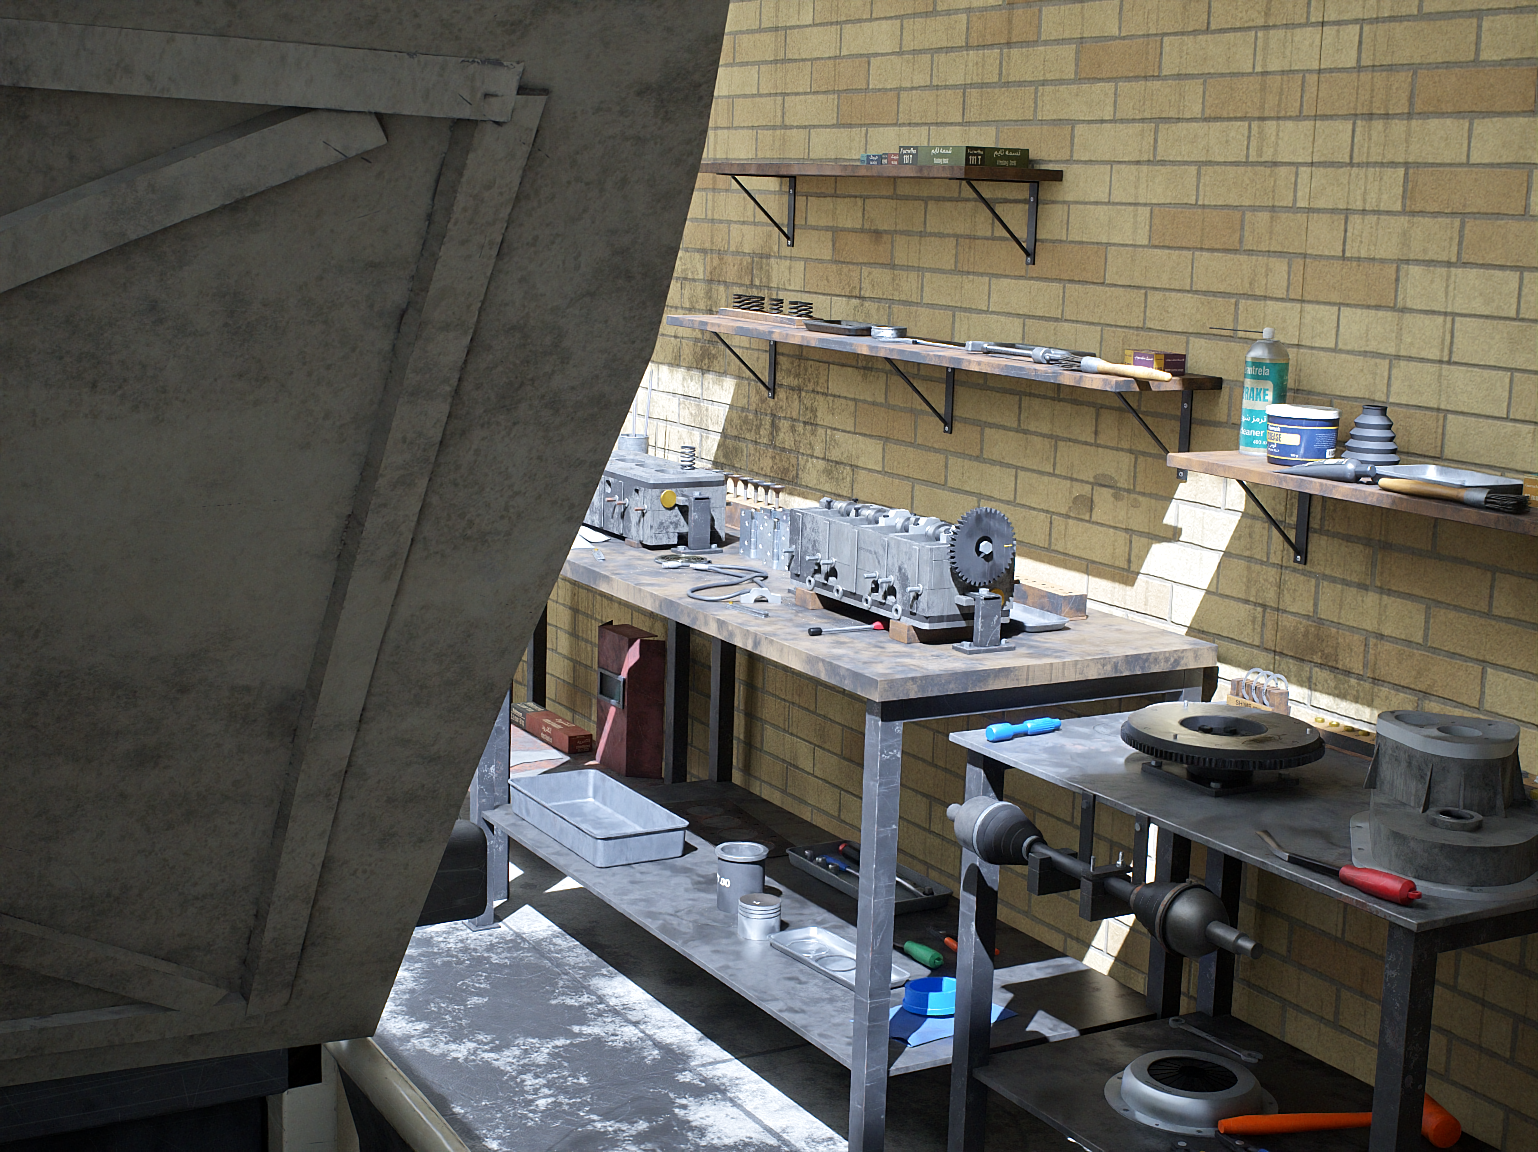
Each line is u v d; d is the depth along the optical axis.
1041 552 3.828
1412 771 2.593
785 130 4.508
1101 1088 3.104
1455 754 2.550
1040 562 3.832
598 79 0.985
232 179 0.960
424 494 1.194
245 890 1.444
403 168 1.000
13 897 1.360
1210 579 3.445
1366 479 2.967
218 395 1.080
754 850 3.976
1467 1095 3.042
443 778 1.425
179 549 1.164
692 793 4.694
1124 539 3.626
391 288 1.060
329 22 0.908
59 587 1.155
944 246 4.031
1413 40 3.012
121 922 1.422
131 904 1.411
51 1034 1.476
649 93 1.003
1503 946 2.969
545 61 0.964
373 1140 1.661
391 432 1.130
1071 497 3.744
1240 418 3.362
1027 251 3.792
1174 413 3.496
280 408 1.103
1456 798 2.558
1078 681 3.293
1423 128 3.006
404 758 1.393
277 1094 1.680
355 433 1.136
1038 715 3.865
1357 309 3.134
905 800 4.262
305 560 1.207
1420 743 2.578
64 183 0.942
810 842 4.368
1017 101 3.810
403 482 1.167
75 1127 1.587
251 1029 1.578
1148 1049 3.253
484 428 1.166
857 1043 3.226
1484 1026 3.007
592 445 1.208
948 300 4.031
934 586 3.286
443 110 0.962
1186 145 3.433
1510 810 2.591
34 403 1.042
